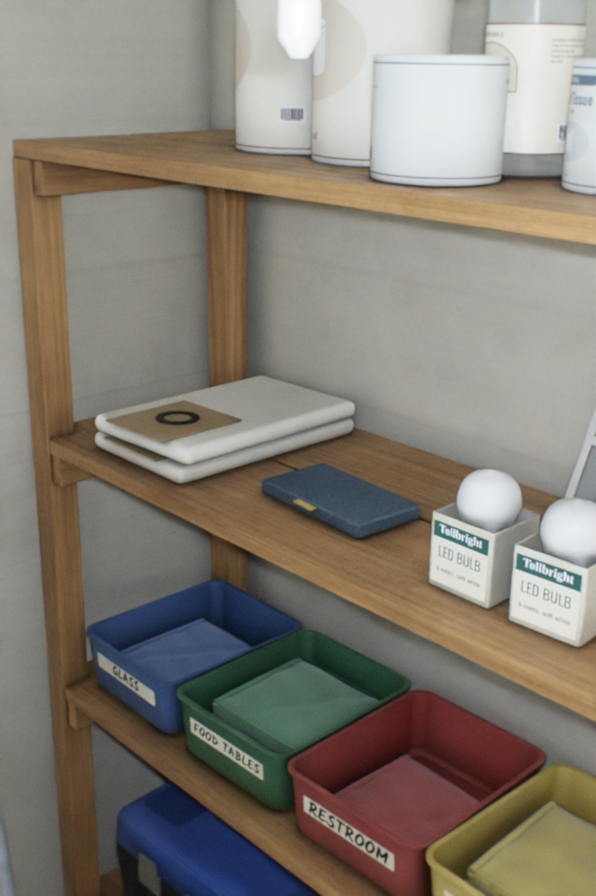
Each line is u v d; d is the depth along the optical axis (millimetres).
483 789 1305
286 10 464
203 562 1778
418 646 1489
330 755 1261
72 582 1467
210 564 1790
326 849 1203
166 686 1369
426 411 1383
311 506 1155
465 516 982
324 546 1097
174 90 1506
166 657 1501
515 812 1177
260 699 1366
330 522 1140
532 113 939
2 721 1585
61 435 1394
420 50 1009
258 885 1437
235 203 1490
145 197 1519
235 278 1524
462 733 1321
